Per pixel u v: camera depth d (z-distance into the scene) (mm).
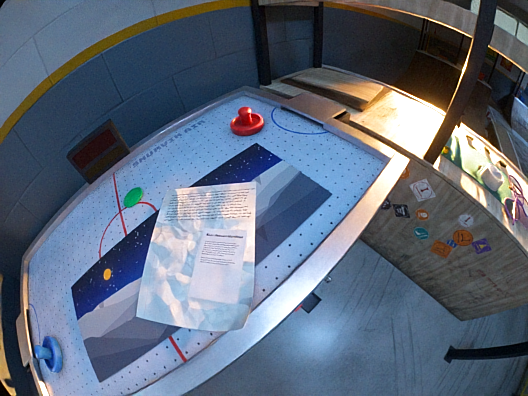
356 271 975
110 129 388
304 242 306
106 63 388
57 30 159
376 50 1574
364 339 739
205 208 356
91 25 253
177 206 363
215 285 265
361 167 400
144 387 150
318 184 374
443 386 423
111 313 221
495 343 427
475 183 442
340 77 913
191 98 741
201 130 538
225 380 648
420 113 717
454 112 352
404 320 757
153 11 383
